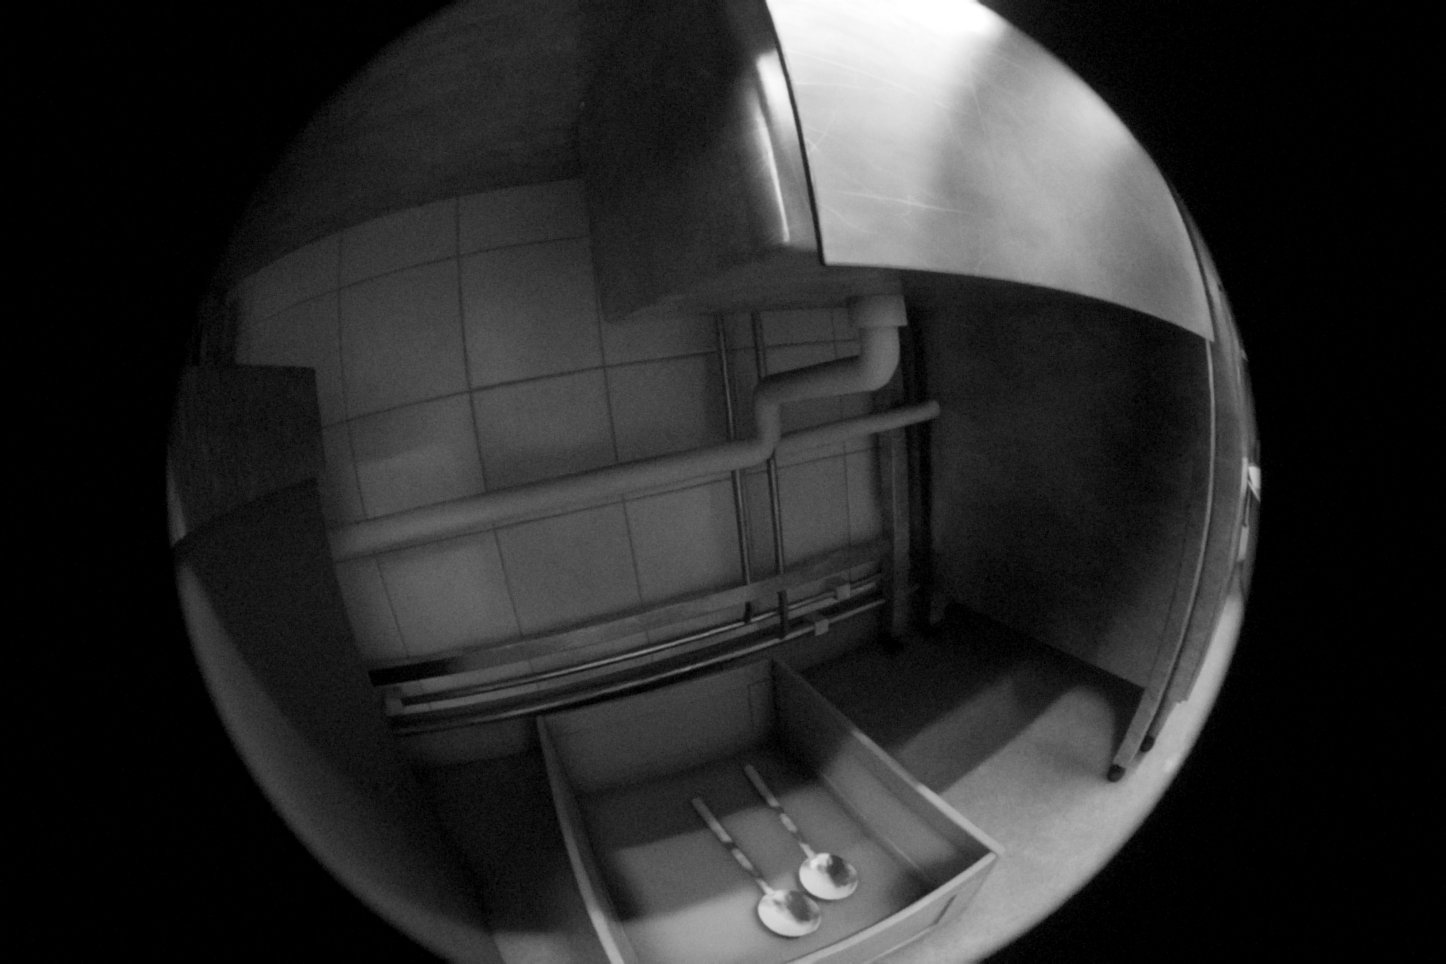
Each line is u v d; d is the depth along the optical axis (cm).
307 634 30.5
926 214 9.9
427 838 39.7
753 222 22.7
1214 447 34.6
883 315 47.8
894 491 93.6
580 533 80.4
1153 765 42.3
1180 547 44.7
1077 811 45.2
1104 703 65.7
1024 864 40.7
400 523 57.7
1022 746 65.0
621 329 77.5
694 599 82.6
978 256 10.7
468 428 71.3
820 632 95.5
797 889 49.0
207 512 15.4
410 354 65.8
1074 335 57.8
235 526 20.7
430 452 69.5
